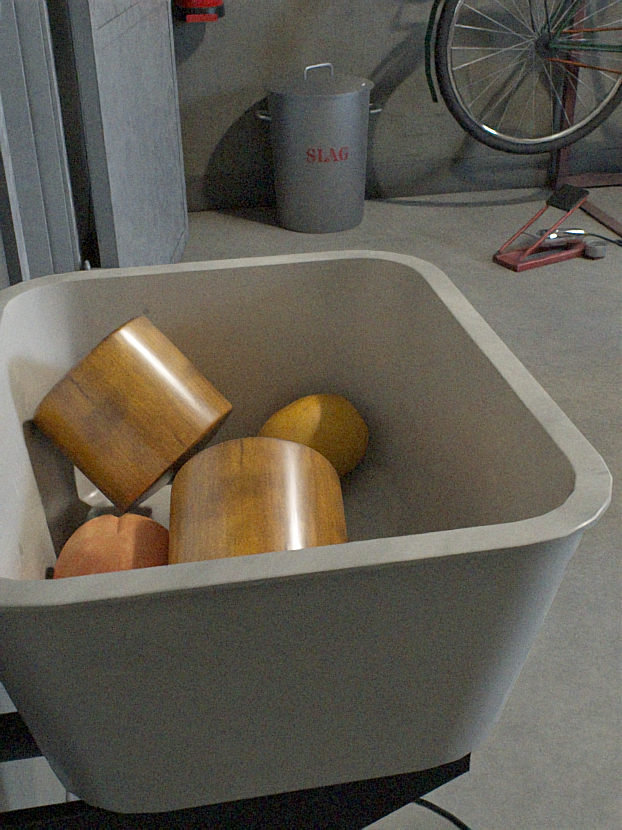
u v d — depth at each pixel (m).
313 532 0.583
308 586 0.458
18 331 0.740
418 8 3.242
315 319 0.812
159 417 0.680
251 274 0.792
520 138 3.162
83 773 0.526
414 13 3.247
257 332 0.807
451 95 3.048
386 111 3.378
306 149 3.051
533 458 0.564
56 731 0.503
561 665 1.452
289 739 0.527
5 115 1.989
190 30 3.149
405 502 0.778
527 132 3.501
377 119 3.385
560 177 3.522
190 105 3.254
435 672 0.515
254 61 3.227
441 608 0.485
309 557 0.453
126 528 0.640
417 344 0.767
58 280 0.767
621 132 3.564
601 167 3.605
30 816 0.552
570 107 3.411
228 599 0.454
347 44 3.254
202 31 3.157
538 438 0.559
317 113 2.991
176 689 0.485
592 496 0.492
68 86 2.660
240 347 0.809
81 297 0.774
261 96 3.282
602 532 1.739
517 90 3.426
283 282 0.798
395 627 0.487
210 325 0.799
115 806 0.542
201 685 0.487
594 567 1.653
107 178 2.085
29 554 0.611
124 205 2.239
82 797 0.549
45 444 0.744
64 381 0.676
